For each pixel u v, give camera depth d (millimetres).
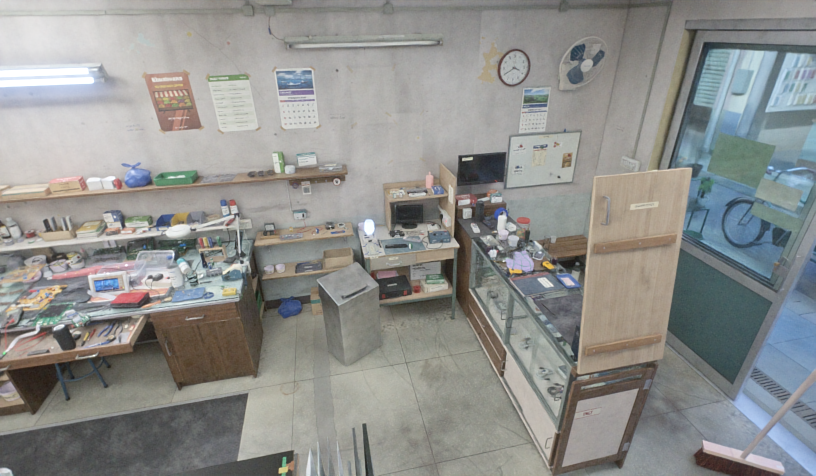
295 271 3761
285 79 3226
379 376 3305
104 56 2915
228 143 3350
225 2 2923
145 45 2937
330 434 2842
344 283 3280
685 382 3196
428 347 3594
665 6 3181
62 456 2728
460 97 3583
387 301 3684
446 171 3625
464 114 3659
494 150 3876
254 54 3105
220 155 3378
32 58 2834
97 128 3105
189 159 3341
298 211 3685
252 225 3704
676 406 2998
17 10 2705
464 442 2769
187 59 3029
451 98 3570
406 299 3714
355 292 3251
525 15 3392
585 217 4458
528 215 4289
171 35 2943
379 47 3267
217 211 3580
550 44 3542
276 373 3354
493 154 3659
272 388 3214
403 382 3245
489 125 3754
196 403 3096
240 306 3048
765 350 3489
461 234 3705
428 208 4004
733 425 2849
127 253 3415
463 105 3620
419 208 3806
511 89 3647
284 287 4059
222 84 3149
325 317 3384
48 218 3316
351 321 3267
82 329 2778
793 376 3230
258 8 2980
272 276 3734
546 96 3740
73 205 3312
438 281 3802
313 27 3108
